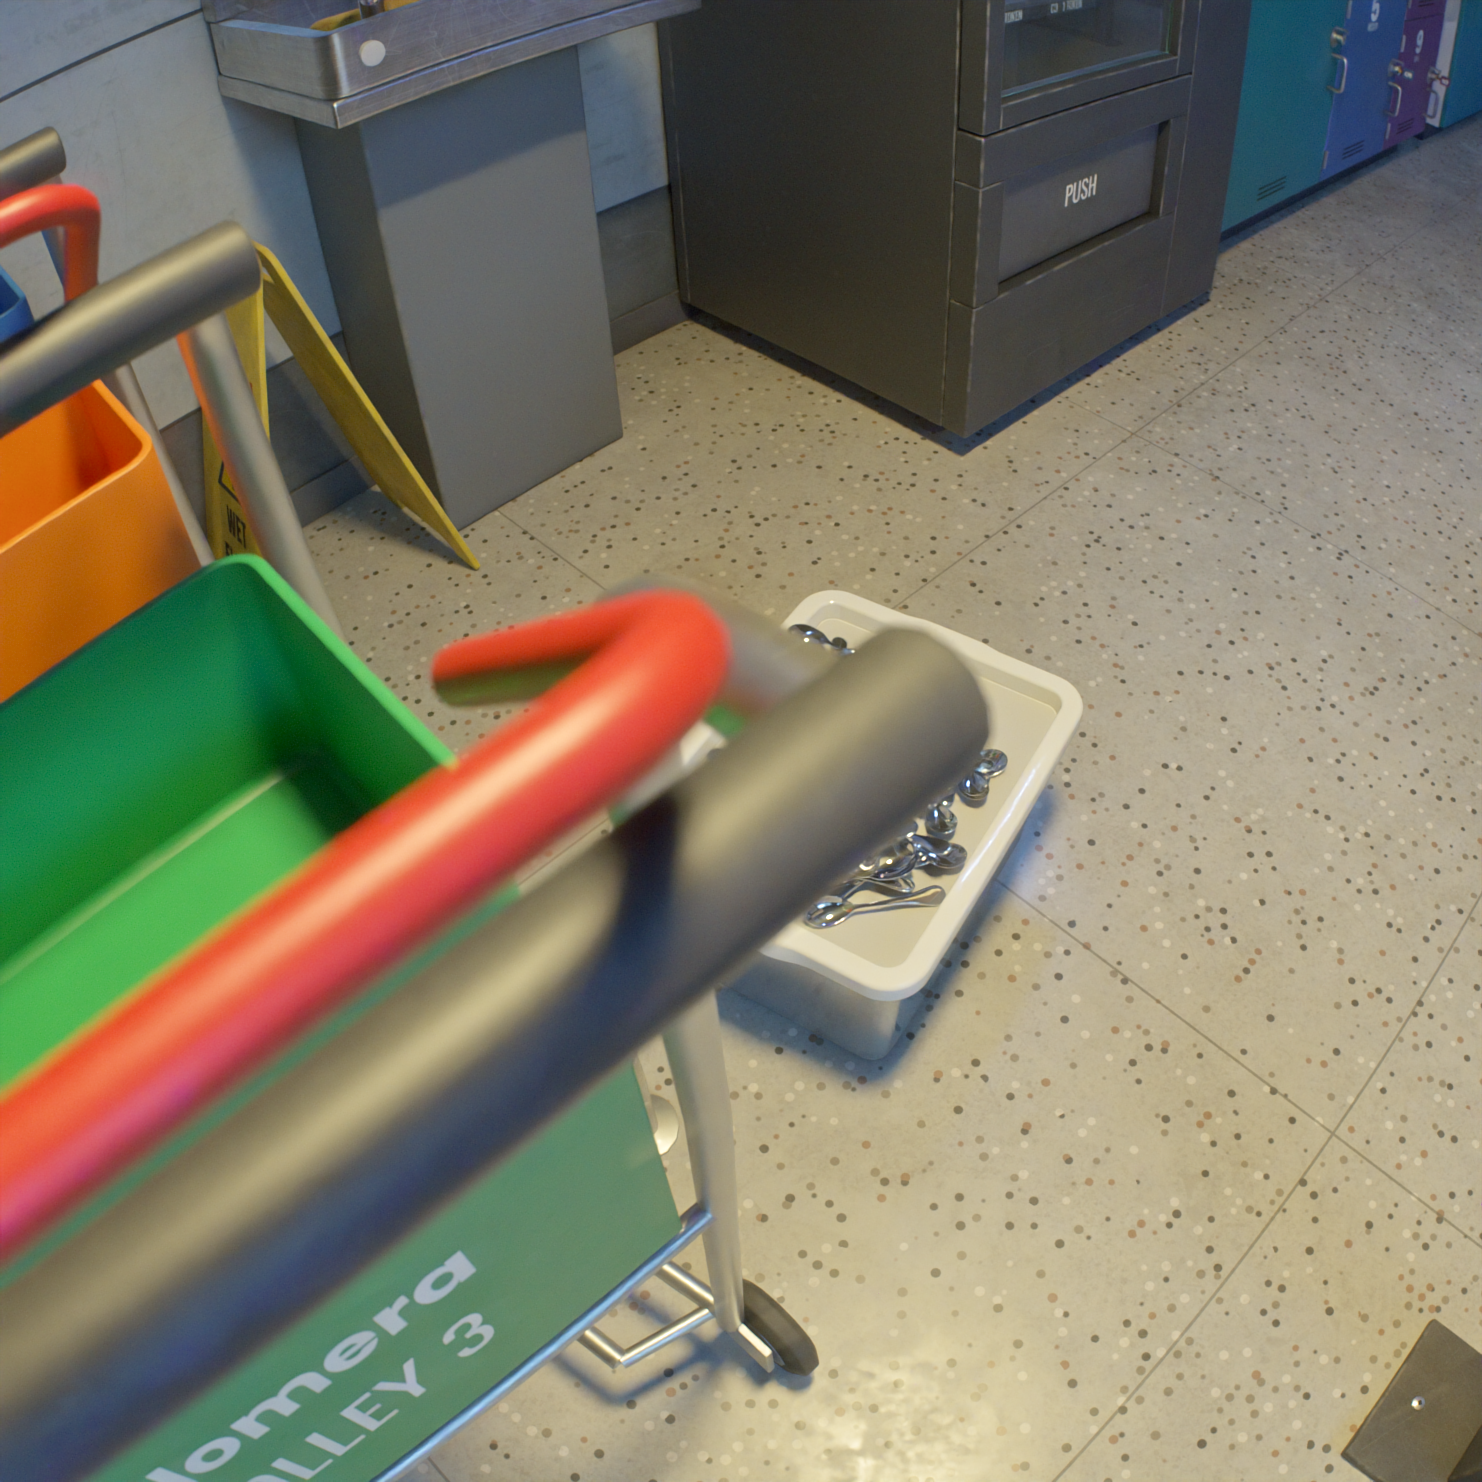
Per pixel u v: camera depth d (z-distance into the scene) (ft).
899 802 0.633
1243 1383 3.291
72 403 2.019
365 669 1.298
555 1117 0.547
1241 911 4.491
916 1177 3.871
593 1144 1.734
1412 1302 3.387
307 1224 0.466
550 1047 0.528
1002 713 4.300
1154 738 5.088
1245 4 5.792
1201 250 7.022
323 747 1.706
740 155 6.141
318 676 1.468
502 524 6.204
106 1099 0.329
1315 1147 3.818
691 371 7.115
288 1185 0.468
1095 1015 4.238
